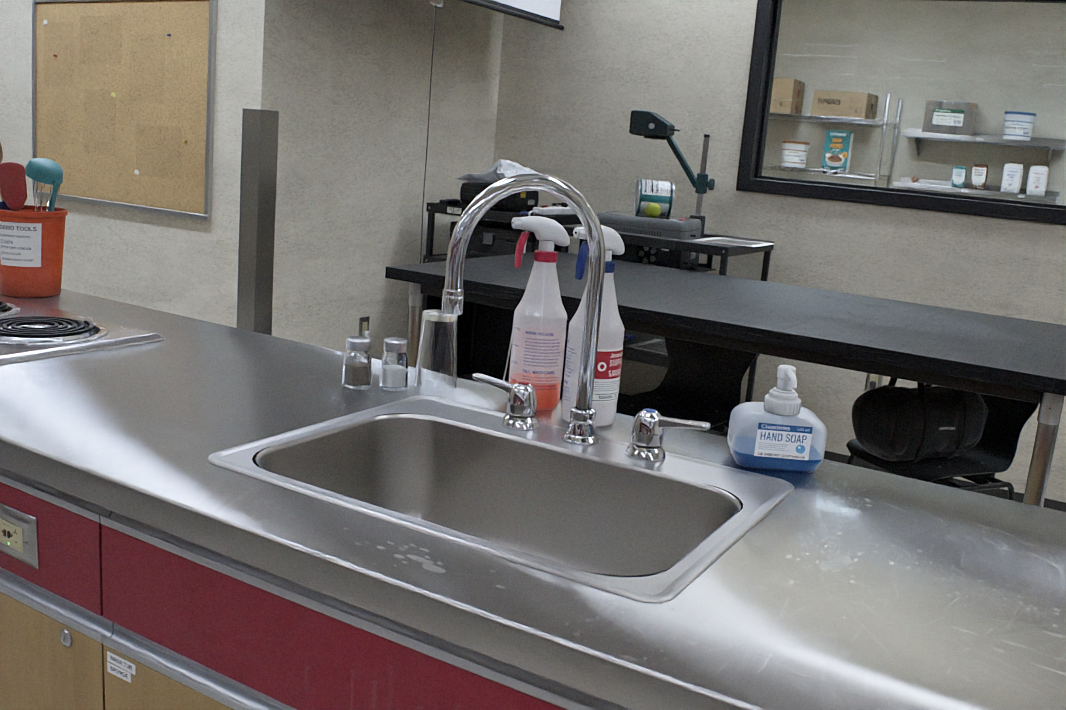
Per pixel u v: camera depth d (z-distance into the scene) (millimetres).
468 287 3104
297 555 990
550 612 895
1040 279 3926
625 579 974
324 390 1592
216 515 1050
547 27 4882
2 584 1336
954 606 973
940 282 4121
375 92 4258
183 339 1872
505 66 5031
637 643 851
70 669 1262
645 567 1331
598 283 1375
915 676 829
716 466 1358
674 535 1306
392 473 1492
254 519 1048
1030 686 824
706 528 1278
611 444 1423
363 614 1006
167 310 4126
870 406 3071
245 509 1073
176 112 3928
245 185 3802
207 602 1104
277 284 3951
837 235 4311
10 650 1331
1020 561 1104
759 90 4386
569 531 1385
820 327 2753
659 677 801
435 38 4550
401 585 927
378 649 981
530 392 1455
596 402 1498
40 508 1246
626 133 4747
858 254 4276
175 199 3995
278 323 3994
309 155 3980
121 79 4069
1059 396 2352
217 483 1143
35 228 2116
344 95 4095
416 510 1506
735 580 996
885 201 4179
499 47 5011
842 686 804
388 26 4255
